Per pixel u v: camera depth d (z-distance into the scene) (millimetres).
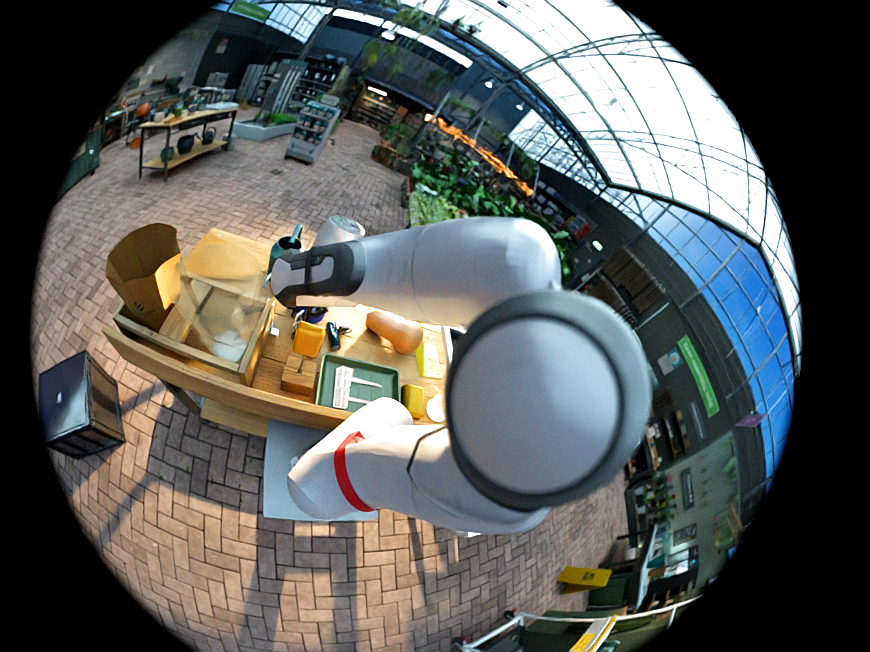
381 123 11145
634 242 5007
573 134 4655
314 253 247
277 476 473
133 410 577
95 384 307
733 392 1441
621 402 51
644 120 1854
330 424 502
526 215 4820
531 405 65
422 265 184
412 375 789
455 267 164
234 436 960
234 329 522
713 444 1639
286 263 300
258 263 669
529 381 67
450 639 613
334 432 324
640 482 3055
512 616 781
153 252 287
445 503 148
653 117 1539
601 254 6133
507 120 9045
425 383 800
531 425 64
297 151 2913
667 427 3021
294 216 2246
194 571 322
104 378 406
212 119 1372
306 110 2338
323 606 588
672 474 2447
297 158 3220
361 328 783
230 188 1900
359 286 221
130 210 860
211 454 820
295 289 282
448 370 108
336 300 384
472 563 1150
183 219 1331
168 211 1230
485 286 154
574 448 56
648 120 1772
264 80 4051
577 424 56
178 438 728
